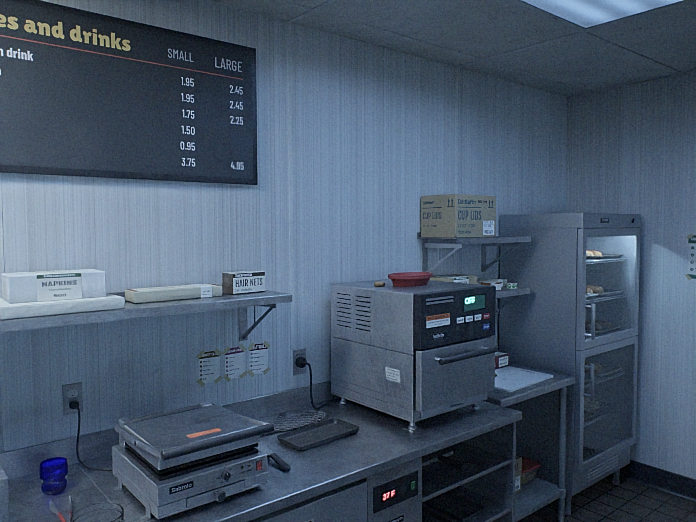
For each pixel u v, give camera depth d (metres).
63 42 2.071
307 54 2.787
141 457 1.831
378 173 3.112
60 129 2.075
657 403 3.878
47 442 2.095
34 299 1.873
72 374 2.160
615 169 4.040
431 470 2.640
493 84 3.724
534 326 3.624
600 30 2.855
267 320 2.698
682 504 3.666
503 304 3.617
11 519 1.738
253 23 2.593
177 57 2.342
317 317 2.884
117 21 2.188
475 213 3.219
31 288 1.866
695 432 3.704
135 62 2.236
